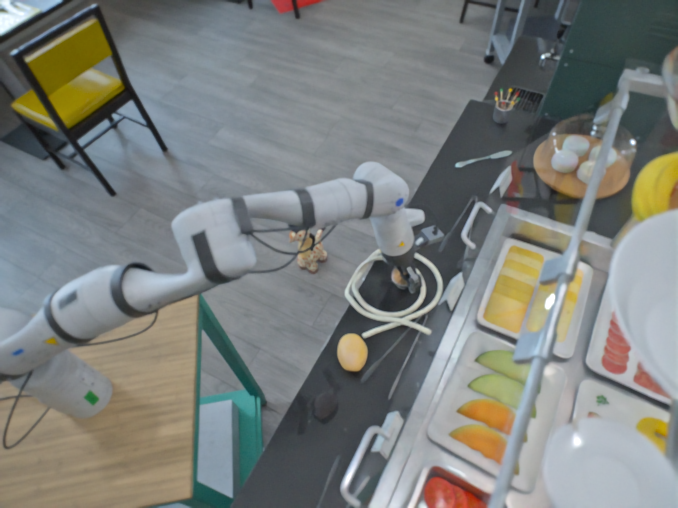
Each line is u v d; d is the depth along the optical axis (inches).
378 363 37.31
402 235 34.45
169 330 41.34
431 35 130.01
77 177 103.82
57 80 80.17
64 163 106.76
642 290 20.45
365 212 29.62
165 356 39.89
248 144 107.37
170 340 40.76
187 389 38.07
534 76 70.02
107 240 92.69
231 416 61.26
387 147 104.27
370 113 111.59
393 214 33.06
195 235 23.21
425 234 38.25
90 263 89.55
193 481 34.65
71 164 106.44
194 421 36.93
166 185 100.91
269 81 121.42
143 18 143.96
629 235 19.33
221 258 23.24
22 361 27.11
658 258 20.56
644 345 19.39
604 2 49.26
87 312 25.09
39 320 25.81
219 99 118.00
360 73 121.35
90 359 40.12
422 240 38.13
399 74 120.16
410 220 36.74
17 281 87.98
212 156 105.60
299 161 103.14
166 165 104.64
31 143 110.42
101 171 104.57
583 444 17.48
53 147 109.18
